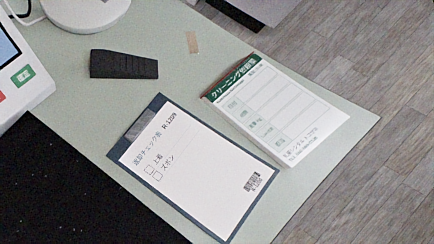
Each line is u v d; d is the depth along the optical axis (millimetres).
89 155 366
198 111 381
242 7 1332
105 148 369
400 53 1330
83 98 391
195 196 344
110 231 311
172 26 422
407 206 1144
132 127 364
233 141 364
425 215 1134
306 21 1398
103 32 423
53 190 327
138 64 389
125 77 393
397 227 1123
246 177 349
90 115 383
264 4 1263
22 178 331
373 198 1154
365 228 1123
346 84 1298
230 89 378
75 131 377
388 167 1188
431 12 1382
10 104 353
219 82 382
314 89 385
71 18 403
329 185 1172
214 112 380
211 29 418
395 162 1193
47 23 430
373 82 1295
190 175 352
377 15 1389
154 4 435
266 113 367
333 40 1363
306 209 1146
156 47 412
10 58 338
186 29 420
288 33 1384
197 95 388
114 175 358
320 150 361
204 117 378
